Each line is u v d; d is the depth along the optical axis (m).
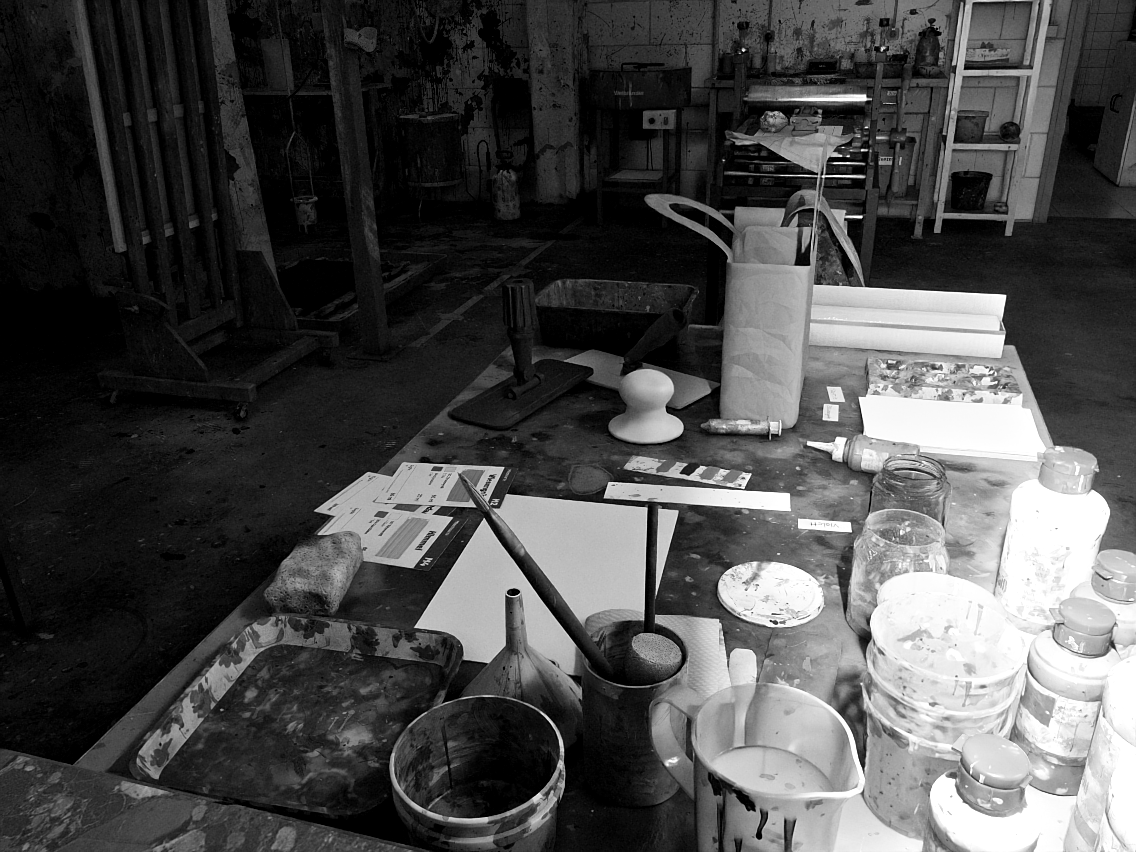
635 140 6.027
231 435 3.059
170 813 0.509
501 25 5.977
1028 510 0.746
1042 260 4.765
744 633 0.839
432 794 0.664
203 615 2.147
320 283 4.496
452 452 1.196
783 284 1.154
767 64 5.482
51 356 3.821
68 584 2.280
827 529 0.997
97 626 2.120
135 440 3.043
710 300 3.268
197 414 3.227
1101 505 0.739
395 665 0.807
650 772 0.648
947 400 1.305
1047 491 0.746
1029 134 5.368
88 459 2.922
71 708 1.870
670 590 0.903
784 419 1.223
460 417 1.282
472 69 6.146
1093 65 8.508
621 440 1.211
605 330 1.506
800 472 1.120
